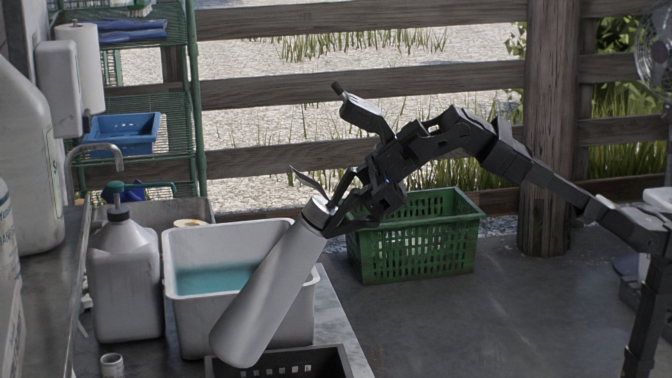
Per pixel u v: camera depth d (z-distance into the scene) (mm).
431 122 1210
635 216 1284
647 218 1283
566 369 3527
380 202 1172
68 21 3211
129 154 2876
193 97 2777
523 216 4525
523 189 4487
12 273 1096
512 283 4248
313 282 1914
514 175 1177
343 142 4442
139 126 3119
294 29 4226
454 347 3710
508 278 4299
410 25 4325
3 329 896
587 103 4658
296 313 1931
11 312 930
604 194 4807
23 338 998
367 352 3689
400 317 3964
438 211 4588
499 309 4009
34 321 1054
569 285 4211
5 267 1082
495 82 4496
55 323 1048
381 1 4263
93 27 2505
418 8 4307
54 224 1236
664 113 4090
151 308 1980
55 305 1091
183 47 3608
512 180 1180
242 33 4187
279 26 4209
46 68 2195
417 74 4407
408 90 4423
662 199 3734
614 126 4695
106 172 4266
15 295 972
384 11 4280
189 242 2220
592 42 4560
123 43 2773
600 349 3661
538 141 4337
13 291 976
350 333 2022
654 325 1315
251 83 4266
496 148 1160
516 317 3935
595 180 4777
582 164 4760
